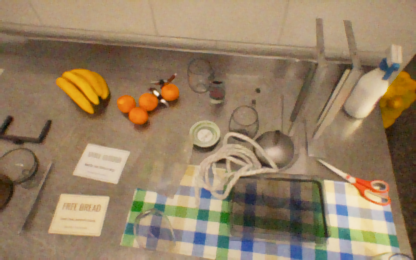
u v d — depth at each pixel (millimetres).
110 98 1044
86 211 835
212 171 891
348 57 990
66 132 974
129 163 911
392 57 765
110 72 1108
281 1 849
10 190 865
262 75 1074
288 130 952
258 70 1055
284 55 1018
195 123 983
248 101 1026
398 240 781
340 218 812
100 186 874
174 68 1105
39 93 1062
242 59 1020
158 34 1013
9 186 871
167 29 990
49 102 1040
